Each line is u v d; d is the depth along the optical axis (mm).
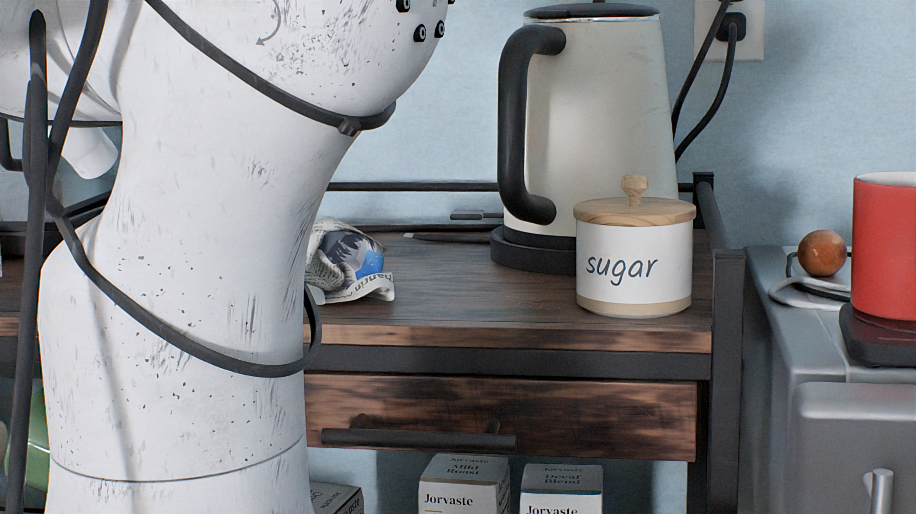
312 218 494
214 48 418
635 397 836
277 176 452
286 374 486
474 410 857
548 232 1010
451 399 858
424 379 859
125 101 445
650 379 842
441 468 1217
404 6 420
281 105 430
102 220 457
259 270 472
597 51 982
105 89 458
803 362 814
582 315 874
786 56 1210
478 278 1002
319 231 941
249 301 473
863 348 792
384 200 1307
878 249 834
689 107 1235
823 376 806
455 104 1274
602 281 862
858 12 1190
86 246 462
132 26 430
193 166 438
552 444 853
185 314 461
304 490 524
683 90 1144
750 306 1106
